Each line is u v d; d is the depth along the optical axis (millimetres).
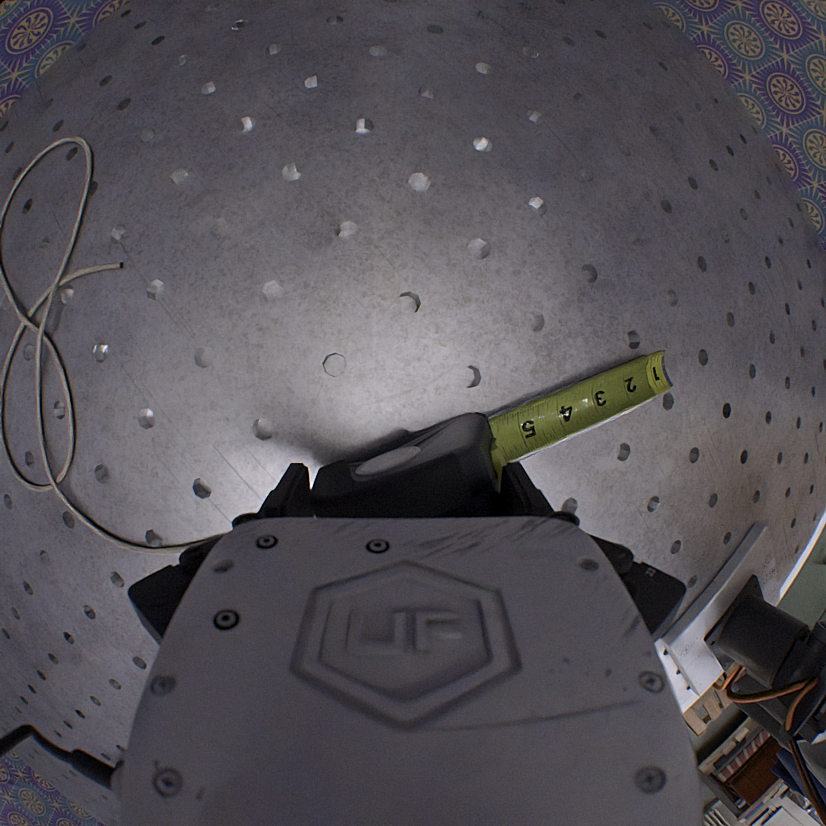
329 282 207
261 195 194
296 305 205
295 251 202
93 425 191
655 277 238
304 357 209
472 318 221
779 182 258
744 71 203
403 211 208
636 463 249
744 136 245
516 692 51
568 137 218
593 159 222
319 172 198
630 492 250
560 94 213
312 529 96
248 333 203
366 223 206
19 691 184
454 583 77
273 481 213
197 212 189
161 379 197
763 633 221
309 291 206
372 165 202
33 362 177
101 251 180
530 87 210
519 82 208
